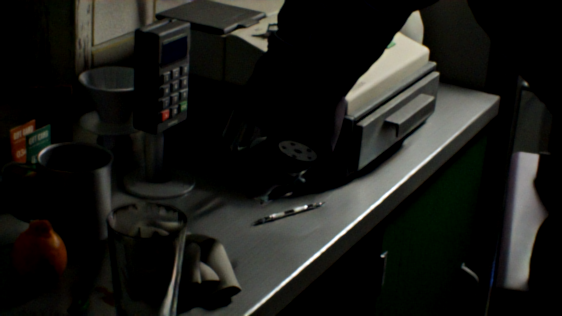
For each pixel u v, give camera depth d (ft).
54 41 5.902
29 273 4.024
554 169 4.633
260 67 4.787
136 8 6.261
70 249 4.436
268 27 5.447
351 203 5.067
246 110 4.760
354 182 5.298
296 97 3.784
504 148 6.890
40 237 4.047
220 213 4.865
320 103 3.768
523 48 3.018
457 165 6.300
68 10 5.779
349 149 5.221
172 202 4.935
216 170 5.313
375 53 3.558
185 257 4.109
